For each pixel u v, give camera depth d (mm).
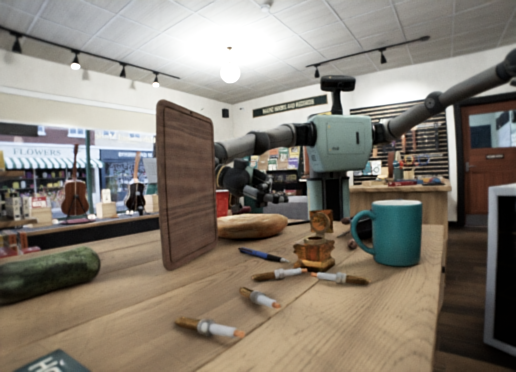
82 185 3662
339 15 3056
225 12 2940
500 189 1195
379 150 4995
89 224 3536
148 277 406
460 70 4097
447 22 3123
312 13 3018
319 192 1492
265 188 640
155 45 3581
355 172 5217
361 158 1324
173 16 2931
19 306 295
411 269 381
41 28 2845
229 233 631
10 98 3298
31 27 2803
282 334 241
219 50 3917
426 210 1915
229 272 425
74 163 3596
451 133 4264
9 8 2487
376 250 421
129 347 220
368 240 586
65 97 3853
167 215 433
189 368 194
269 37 3595
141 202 4549
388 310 268
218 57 4160
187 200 491
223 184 698
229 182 667
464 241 3320
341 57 4267
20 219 1390
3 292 289
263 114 6471
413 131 4548
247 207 4262
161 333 246
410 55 4125
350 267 416
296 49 3994
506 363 1141
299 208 2527
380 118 4938
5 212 1604
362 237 580
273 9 2924
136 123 4907
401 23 3188
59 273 339
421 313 253
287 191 5802
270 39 3654
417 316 248
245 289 327
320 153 1292
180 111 472
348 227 745
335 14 3028
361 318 258
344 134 1296
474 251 2862
